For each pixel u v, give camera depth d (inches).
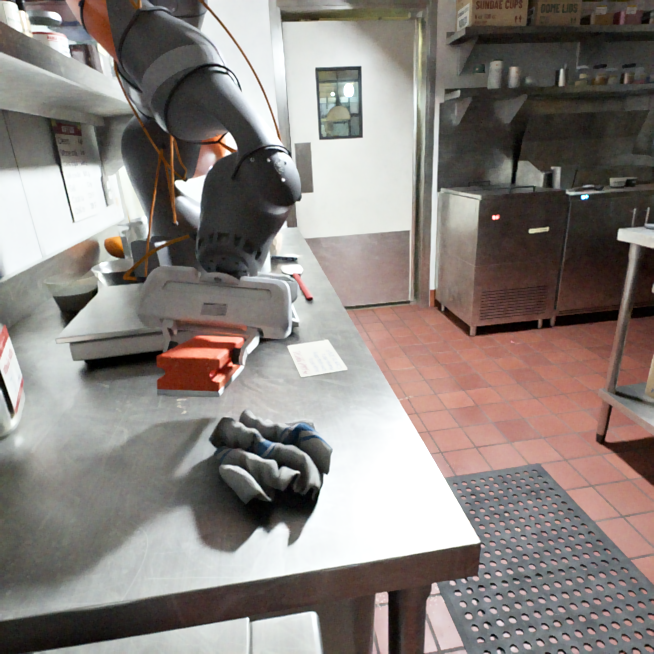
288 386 26.67
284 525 16.74
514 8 107.61
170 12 28.02
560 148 130.52
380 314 141.23
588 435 78.65
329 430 22.27
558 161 132.04
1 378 22.82
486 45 120.34
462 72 121.86
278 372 28.43
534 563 55.23
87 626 14.26
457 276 123.93
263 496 16.91
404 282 145.27
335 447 20.98
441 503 17.34
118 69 32.90
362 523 16.63
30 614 13.86
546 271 116.43
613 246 115.89
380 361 110.30
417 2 114.33
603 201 111.12
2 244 41.53
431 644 47.10
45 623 13.98
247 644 12.73
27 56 24.52
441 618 49.66
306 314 38.21
